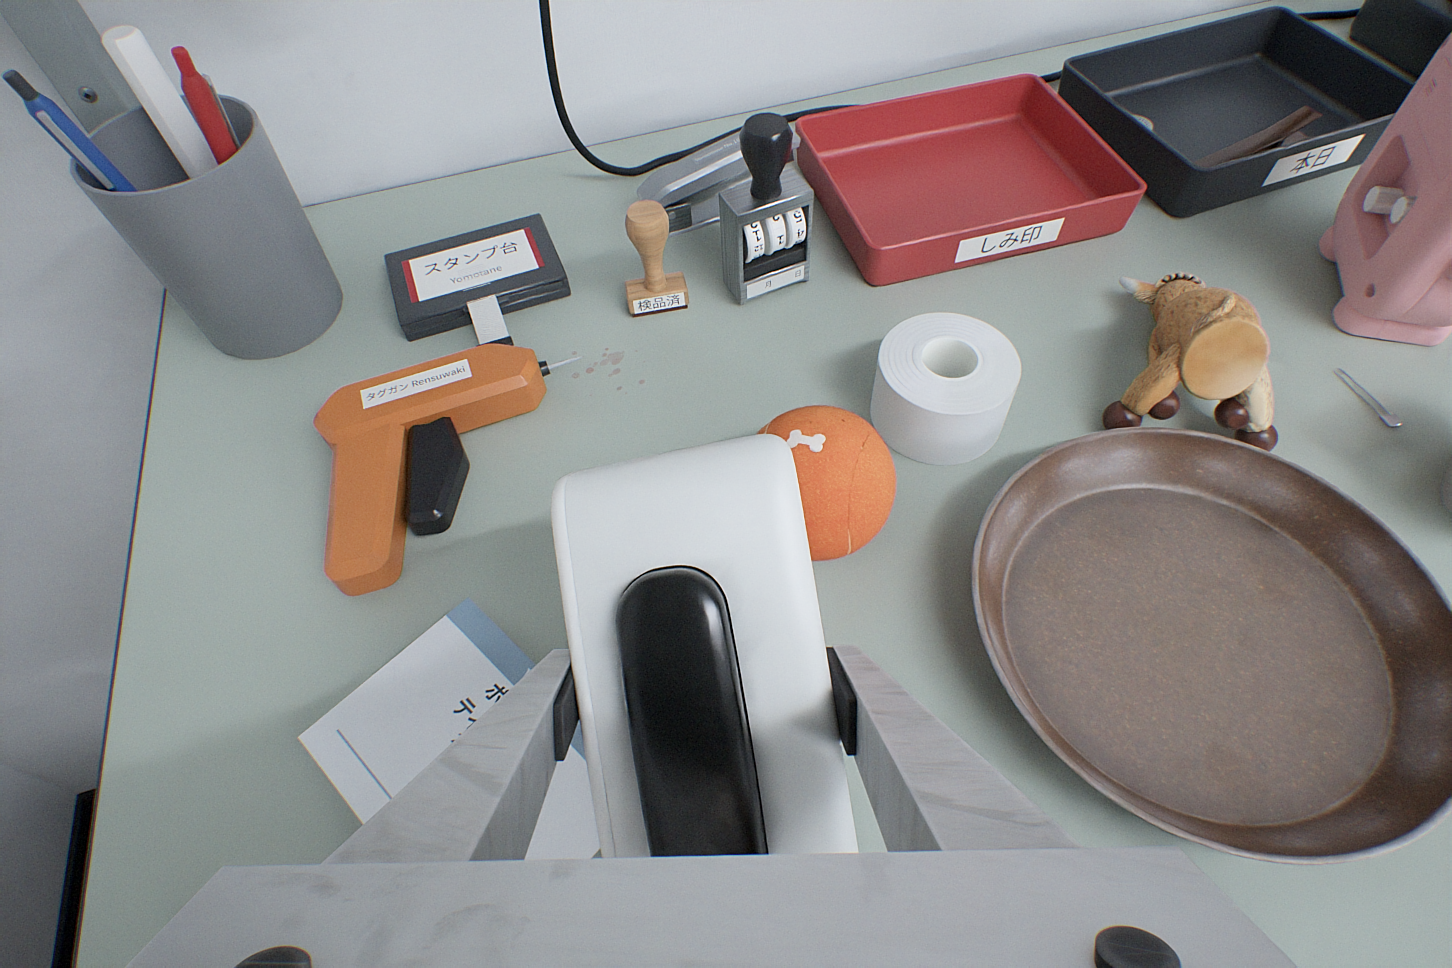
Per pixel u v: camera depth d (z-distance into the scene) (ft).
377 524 1.145
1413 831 0.854
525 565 1.190
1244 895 0.906
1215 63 1.874
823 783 0.565
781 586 0.569
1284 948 0.875
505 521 1.236
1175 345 1.201
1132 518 1.174
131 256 1.736
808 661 0.567
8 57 1.407
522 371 1.298
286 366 1.448
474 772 0.428
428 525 1.180
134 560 1.222
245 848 0.976
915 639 1.099
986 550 1.095
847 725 0.546
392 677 1.066
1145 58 1.794
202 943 0.221
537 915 0.232
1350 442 1.261
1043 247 1.533
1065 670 1.045
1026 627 1.081
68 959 3.061
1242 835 0.906
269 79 1.557
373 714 1.032
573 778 0.975
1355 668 1.034
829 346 1.425
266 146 1.279
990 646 0.989
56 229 1.647
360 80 1.607
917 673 1.071
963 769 0.427
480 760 0.442
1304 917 0.891
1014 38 1.986
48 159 1.546
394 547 1.156
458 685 1.046
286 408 1.389
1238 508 1.176
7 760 3.036
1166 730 0.997
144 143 1.330
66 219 1.638
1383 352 1.366
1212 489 1.187
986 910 0.233
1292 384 1.333
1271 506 1.158
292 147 1.665
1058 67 1.930
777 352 1.421
